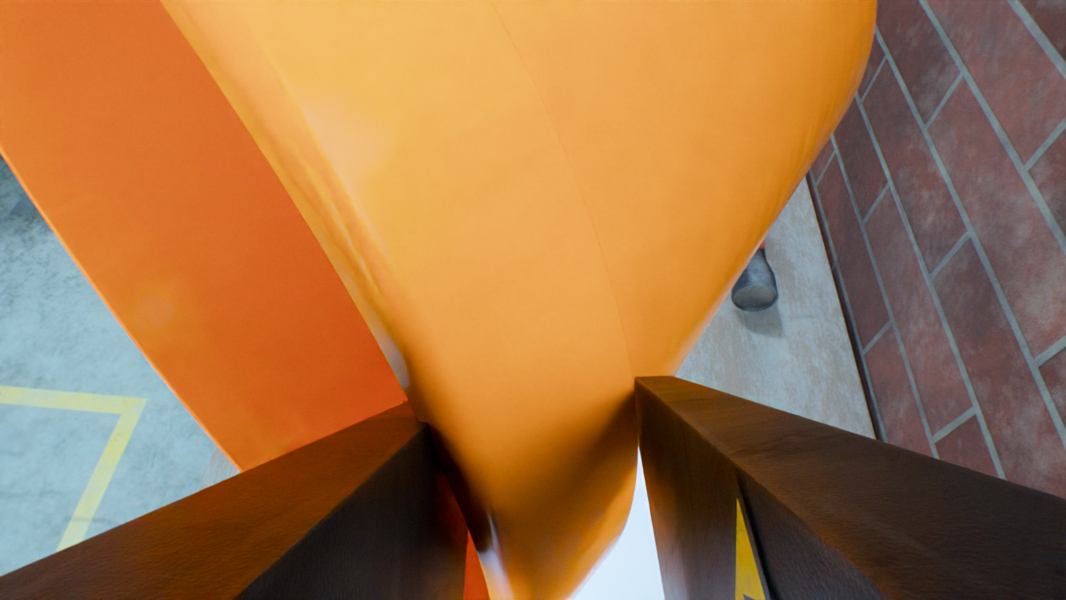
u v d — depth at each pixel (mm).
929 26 567
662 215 123
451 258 72
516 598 98
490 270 76
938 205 536
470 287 74
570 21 104
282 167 65
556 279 84
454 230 72
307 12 64
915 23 591
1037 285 420
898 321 583
